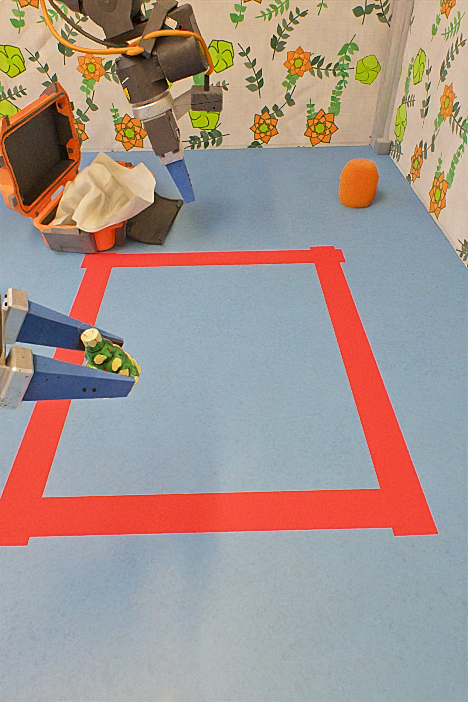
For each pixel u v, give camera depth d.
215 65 1.026
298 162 1.074
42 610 0.398
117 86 1.048
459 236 0.781
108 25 0.586
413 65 0.947
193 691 0.356
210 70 0.644
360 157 1.090
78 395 0.317
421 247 0.804
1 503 0.470
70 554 0.432
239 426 0.535
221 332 0.653
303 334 0.647
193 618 0.392
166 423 0.540
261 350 0.625
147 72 0.626
